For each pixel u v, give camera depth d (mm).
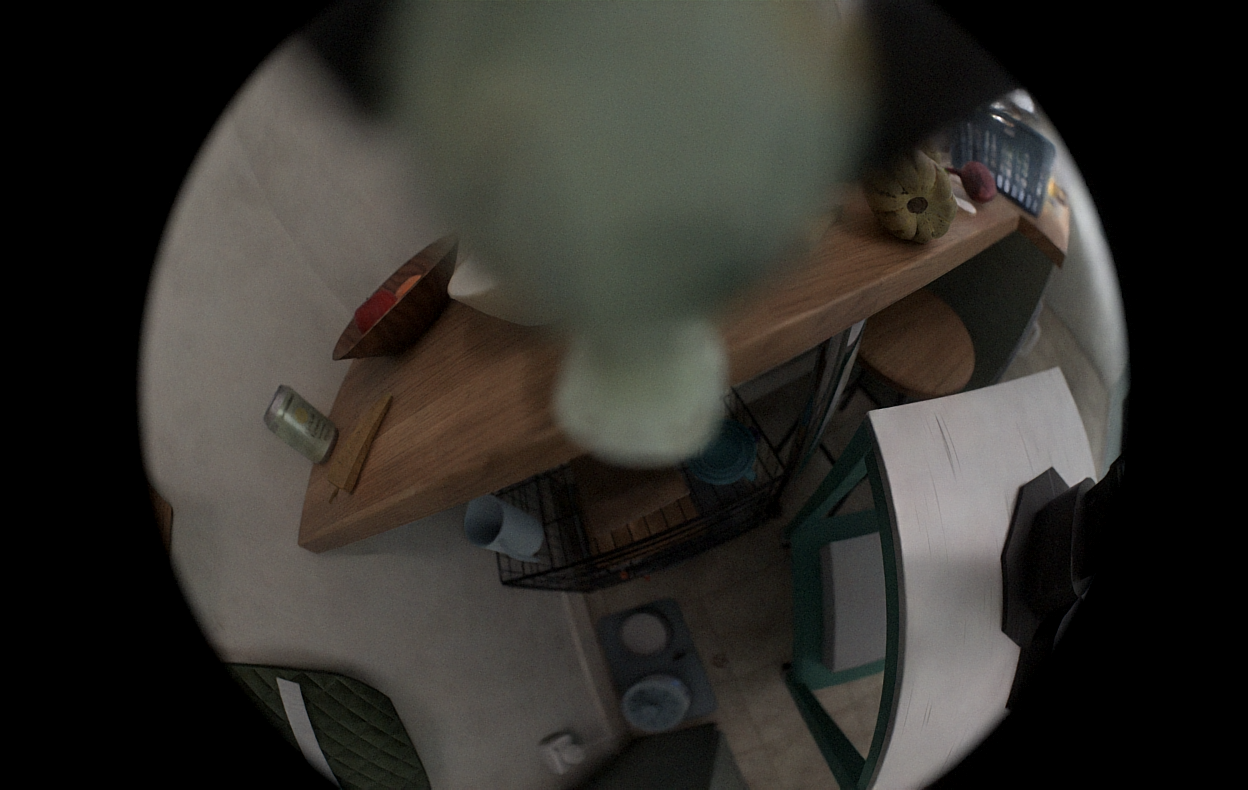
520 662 469
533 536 527
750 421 1107
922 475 193
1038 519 78
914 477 196
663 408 64
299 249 302
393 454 213
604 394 64
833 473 363
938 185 115
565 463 1091
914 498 186
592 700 562
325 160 226
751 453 533
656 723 491
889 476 208
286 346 273
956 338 344
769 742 402
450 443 197
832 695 442
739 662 627
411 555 400
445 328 317
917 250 172
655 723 492
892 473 208
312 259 334
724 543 880
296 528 203
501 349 244
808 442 446
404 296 246
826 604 490
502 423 192
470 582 504
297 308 305
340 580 234
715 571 834
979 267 325
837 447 930
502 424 191
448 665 311
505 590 591
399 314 257
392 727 108
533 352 226
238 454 141
